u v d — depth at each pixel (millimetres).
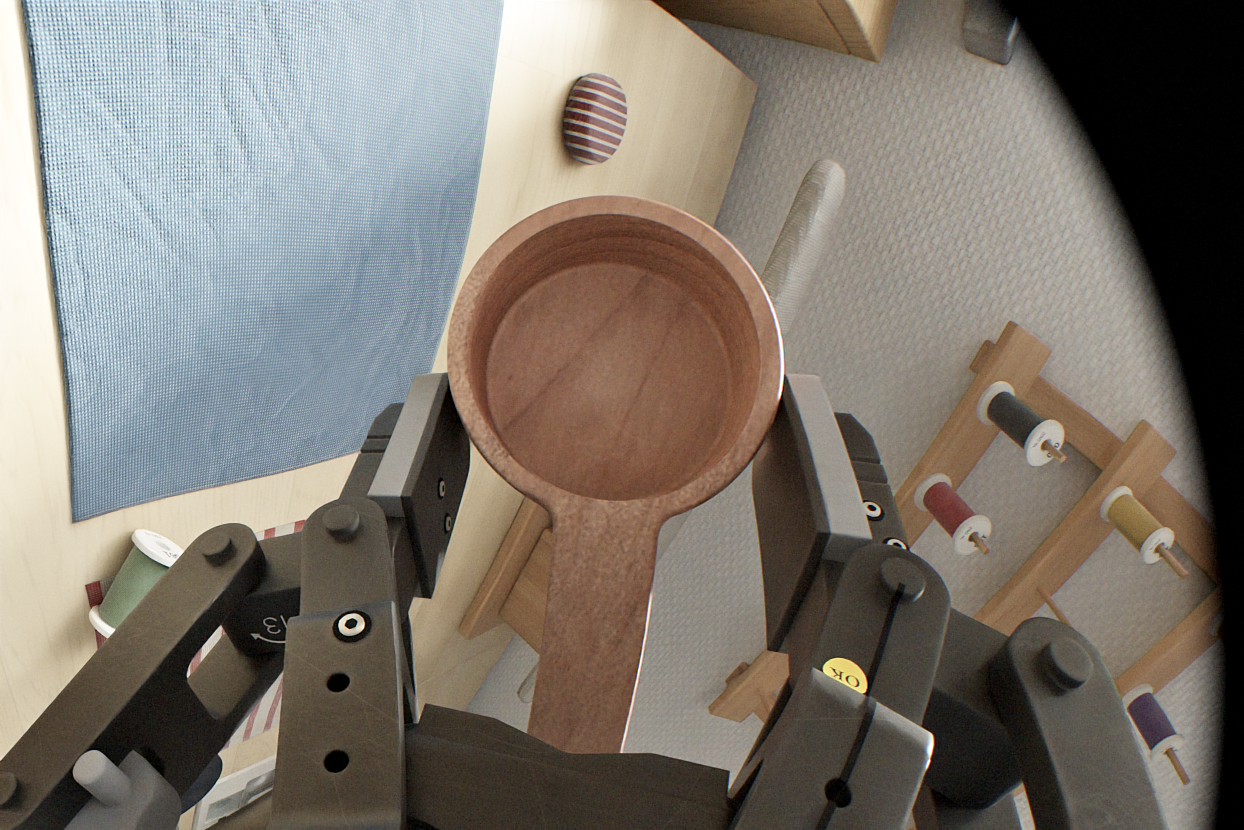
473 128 171
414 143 173
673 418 66
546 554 442
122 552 295
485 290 70
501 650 656
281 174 174
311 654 60
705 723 420
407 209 197
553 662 76
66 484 252
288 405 261
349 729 53
